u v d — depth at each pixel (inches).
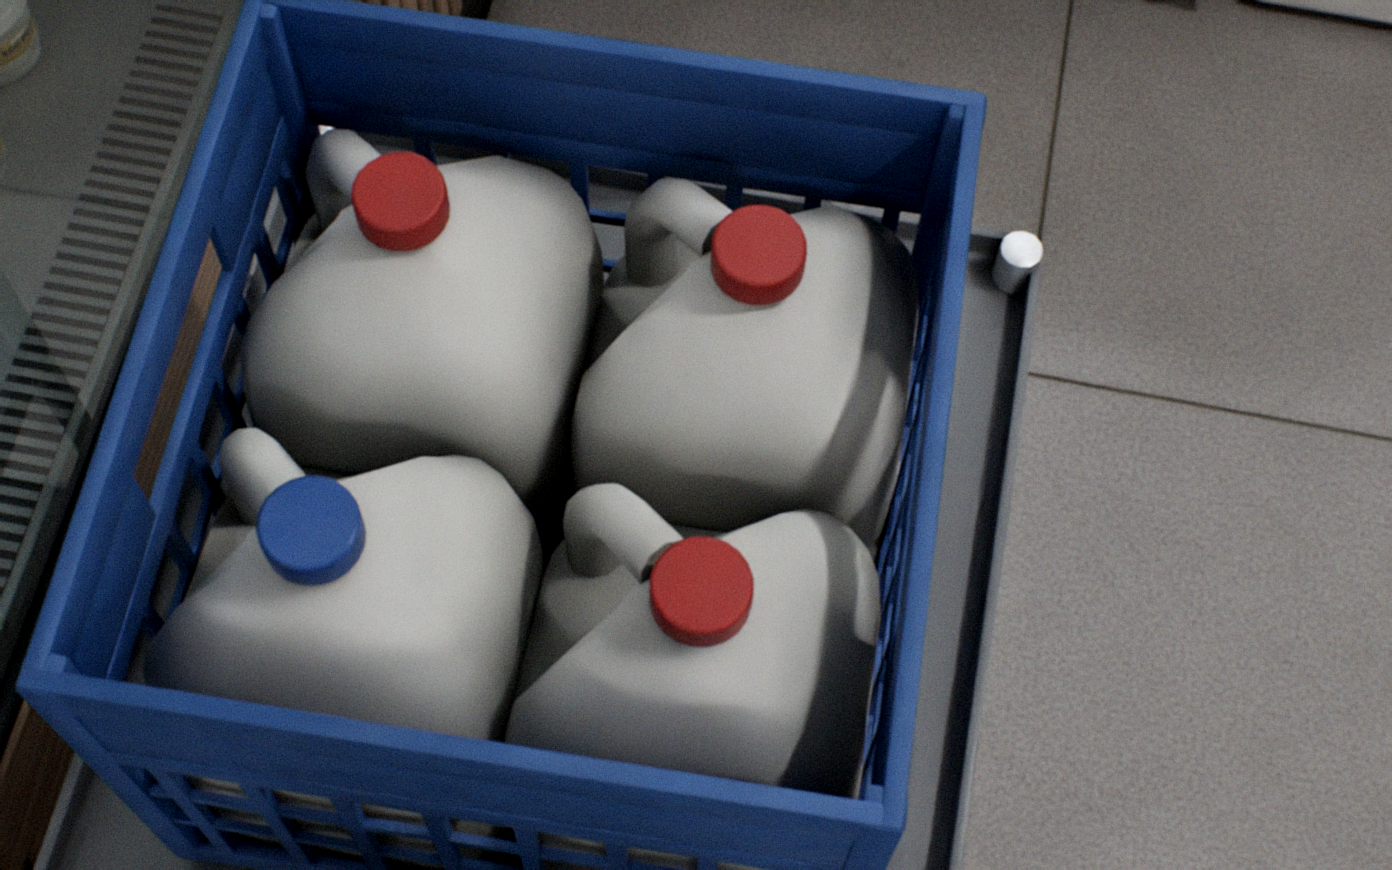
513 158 44.07
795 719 29.75
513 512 32.40
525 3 88.37
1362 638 75.85
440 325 32.40
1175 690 74.65
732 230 31.64
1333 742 73.92
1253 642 75.63
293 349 32.86
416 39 33.13
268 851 35.86
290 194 36.78
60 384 49.16
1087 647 75.32
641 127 34.67
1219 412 80.11
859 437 32.82
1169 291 82.64
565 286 34.17
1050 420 79.69
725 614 28.66
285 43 33.62
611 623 29.87
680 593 28.78
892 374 33.37
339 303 32.44
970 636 39.82
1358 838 72.29
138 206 51.59
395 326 32.36
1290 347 81.60
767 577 30.08
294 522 29.08
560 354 33.85
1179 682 74.80
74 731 28.99
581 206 35.27
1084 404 80.08
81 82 53.37
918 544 28.80
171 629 30.51
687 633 28.65
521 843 31.44
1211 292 82.68
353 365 32.62
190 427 32.73
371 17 32.82
